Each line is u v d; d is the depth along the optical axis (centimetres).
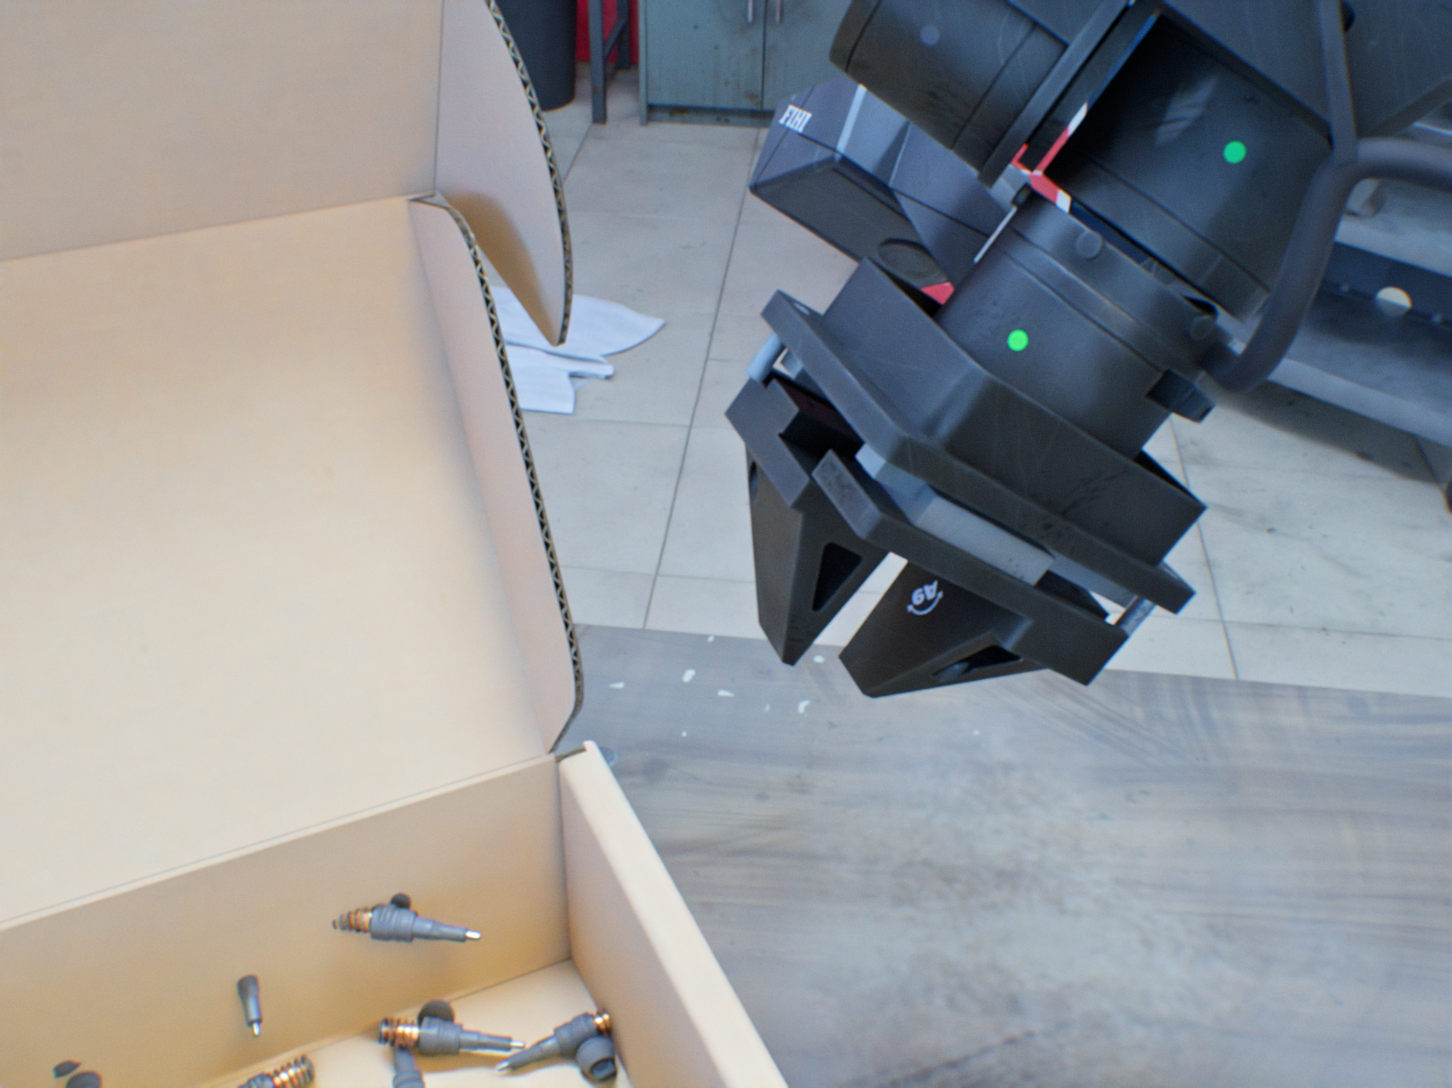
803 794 61.9
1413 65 25.7
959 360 30.1
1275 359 28.3
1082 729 65.3
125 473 43.9
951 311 33.1
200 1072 49.8
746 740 64.4
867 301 33.3
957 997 53.9
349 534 46.3
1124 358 31.1
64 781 43.3
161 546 44.3
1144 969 55.0
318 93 41.8
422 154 45.5
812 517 32.9
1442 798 62.3
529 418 245.6
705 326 272.0
